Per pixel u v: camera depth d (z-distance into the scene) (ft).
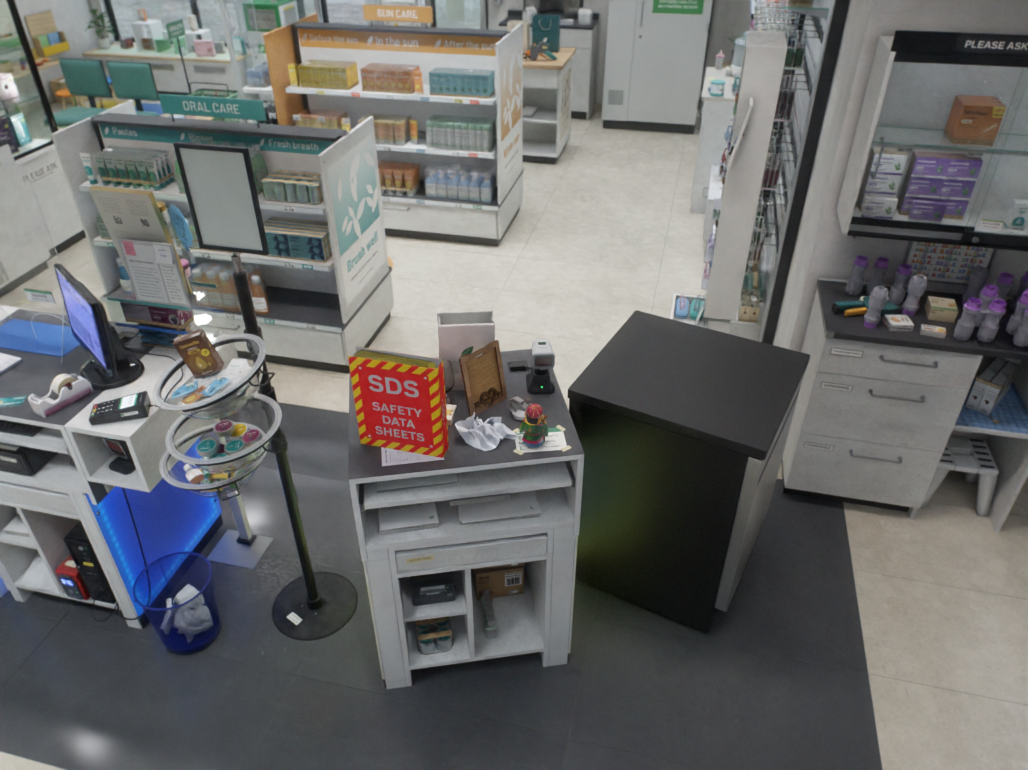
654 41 24.254
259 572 10.493
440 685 9.069
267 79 17.945
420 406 7.072
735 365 8.953
